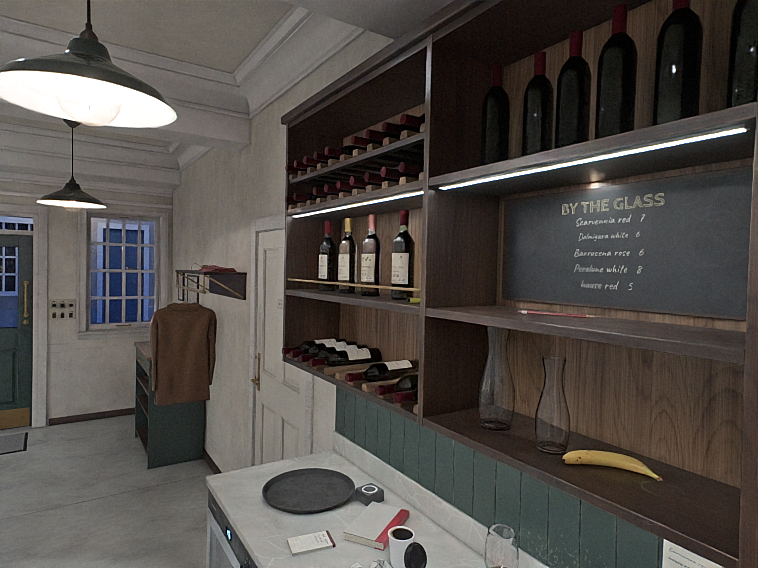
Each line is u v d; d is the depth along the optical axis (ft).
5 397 16.833
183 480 13.176
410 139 4.527
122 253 18.911
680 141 2.582
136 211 18.615
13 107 9.084
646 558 3.542
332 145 7.320
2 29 8.451
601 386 3.838
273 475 6.628
